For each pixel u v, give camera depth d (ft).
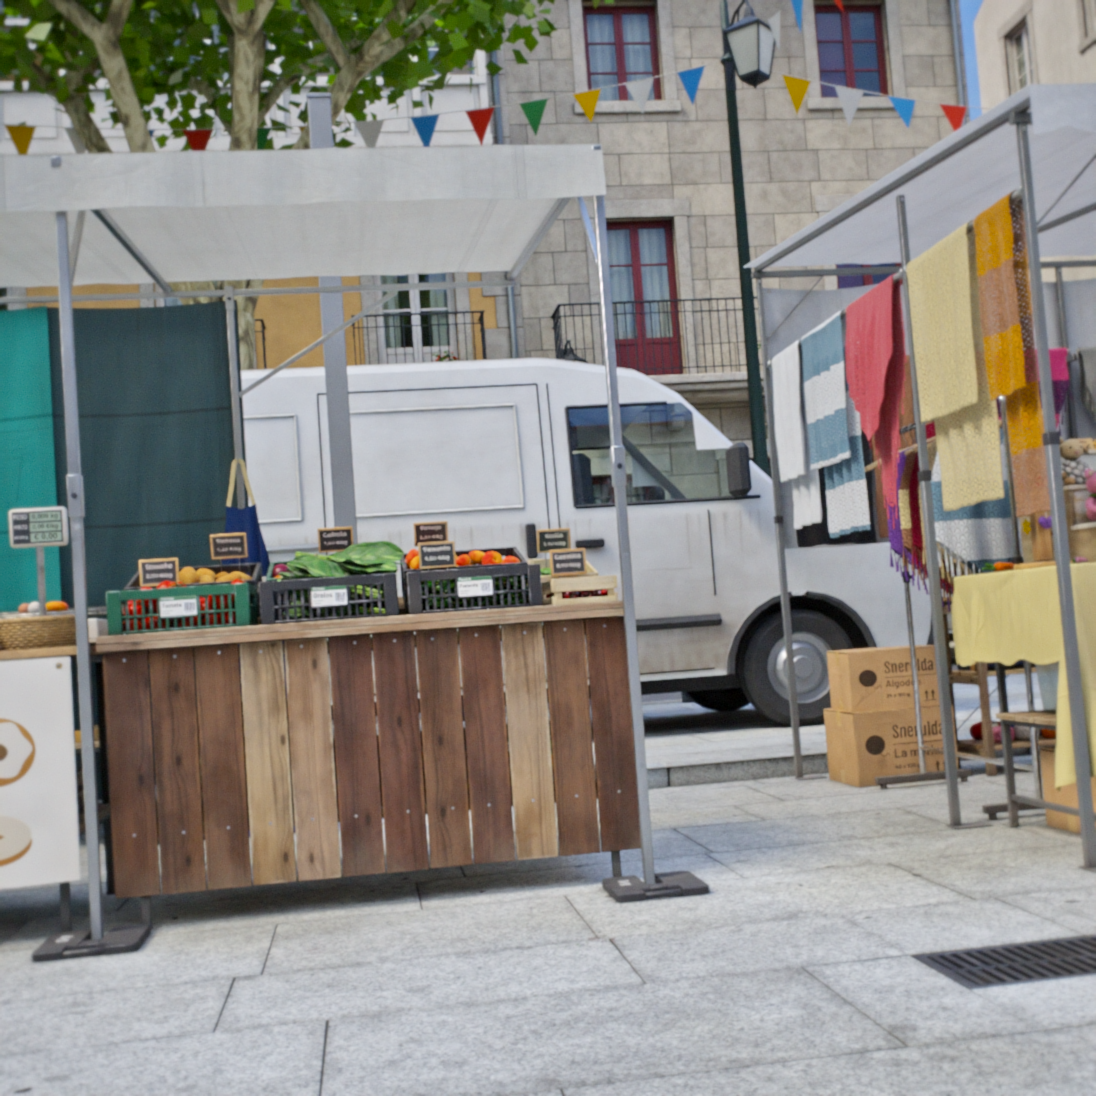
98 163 12.683
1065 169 15.510
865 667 19.369
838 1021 8.359
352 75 32.706
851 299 21.422
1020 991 8.716
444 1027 8.837
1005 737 14.968
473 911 12.493
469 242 18.192
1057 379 21.633
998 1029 7.984
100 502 19.847
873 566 26.423
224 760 12.851
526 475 25.577
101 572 19.756
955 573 16.873
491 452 25.566
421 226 16.819
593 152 13.355
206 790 12.809
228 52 35.786
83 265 18.231
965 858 13.332
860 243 19.647
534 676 13.319
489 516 25.353
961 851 13.735
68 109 33.286
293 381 25.352
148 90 37.672
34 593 19.574
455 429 25.562
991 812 15.493
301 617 13.492
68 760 12.496
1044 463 12.904
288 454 25.057
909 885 12.258
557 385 26.000
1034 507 13.124
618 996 9.277
